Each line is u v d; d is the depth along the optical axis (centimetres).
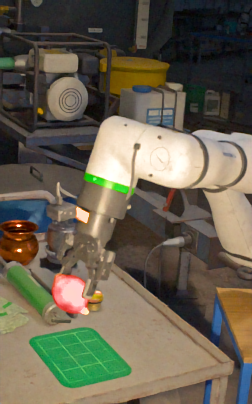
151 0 445.0
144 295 203.0
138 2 440.9
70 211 137.2
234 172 148.3
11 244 214.5
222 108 841.8
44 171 309.3
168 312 192.3
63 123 355.6
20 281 197.1
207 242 310.6
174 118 366.7
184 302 366.1
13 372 163.3
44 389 157.8
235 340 196.8
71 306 142.4
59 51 347.3
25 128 347.0
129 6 438.6
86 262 142.6
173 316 190.3
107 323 188.2
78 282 143.4
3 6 393.9
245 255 205.4
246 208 196.5
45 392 156.8
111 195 140.3
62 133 346.0
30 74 343.5
